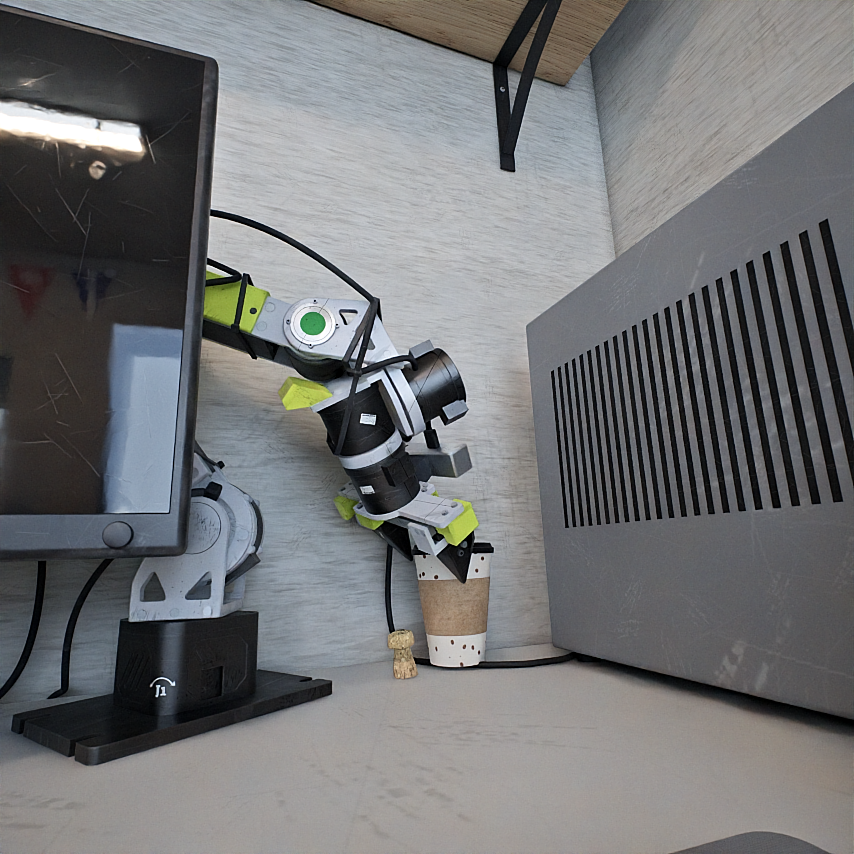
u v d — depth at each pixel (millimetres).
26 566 479
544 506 567
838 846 192
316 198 670
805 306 325
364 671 513
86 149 308
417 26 772
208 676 381
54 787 268
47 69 313
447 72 799
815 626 310
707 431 385
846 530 298
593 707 370
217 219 617
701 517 386
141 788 263
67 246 290
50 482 258
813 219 324
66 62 318
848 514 297
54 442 263
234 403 577
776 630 331
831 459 307
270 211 643
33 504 253
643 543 436
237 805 241
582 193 846
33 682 462
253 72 678
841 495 301
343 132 707
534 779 257
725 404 372
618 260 481
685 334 407
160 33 643
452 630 503
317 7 738
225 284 446
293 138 677
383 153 723
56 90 311
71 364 275
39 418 264
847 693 293
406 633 485
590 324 513
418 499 472
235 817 230
